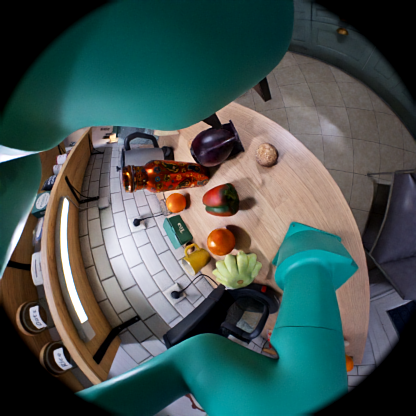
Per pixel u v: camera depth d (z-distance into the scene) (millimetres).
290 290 75
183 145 317
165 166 171
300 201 142
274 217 185
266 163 147
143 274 307
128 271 276
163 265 385
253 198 209
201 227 354
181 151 332
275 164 159
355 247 59
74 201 199
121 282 230
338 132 274
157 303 257
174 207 324
